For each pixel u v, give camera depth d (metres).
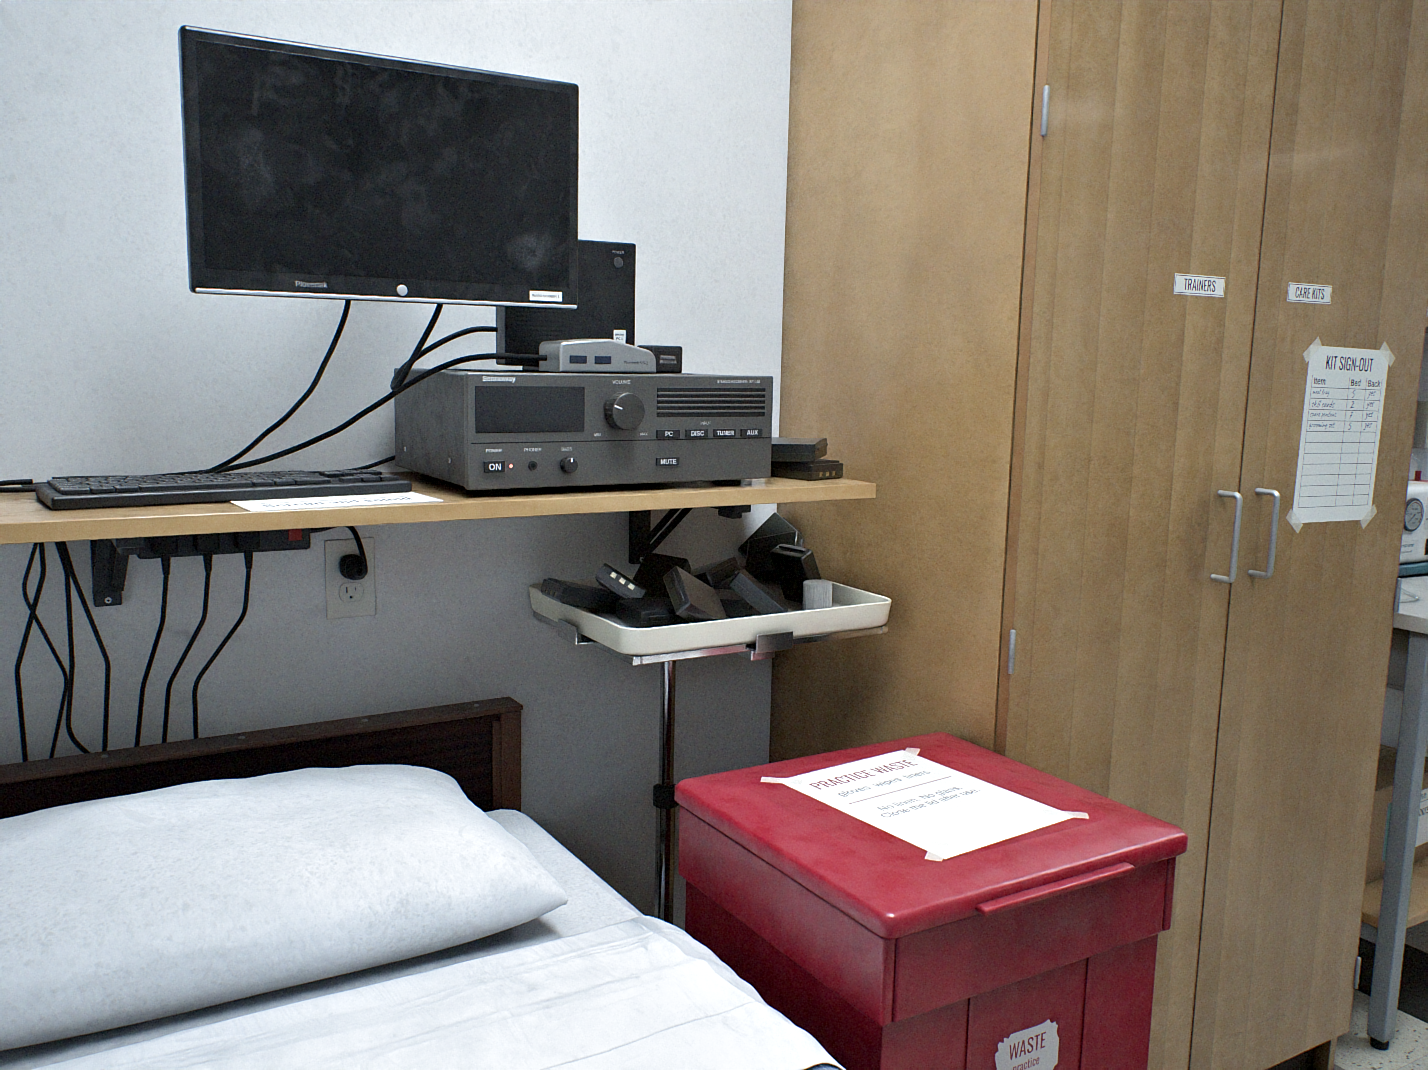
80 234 1.500
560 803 1.961
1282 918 2.072
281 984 1.193
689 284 1.952
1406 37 1.907
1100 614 1.724
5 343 1.475
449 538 1.801
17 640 1.526
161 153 1.534
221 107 1.262
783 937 1.325
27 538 1.190
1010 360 1.608
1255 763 1.969
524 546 1.866
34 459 1.508
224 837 1.269
